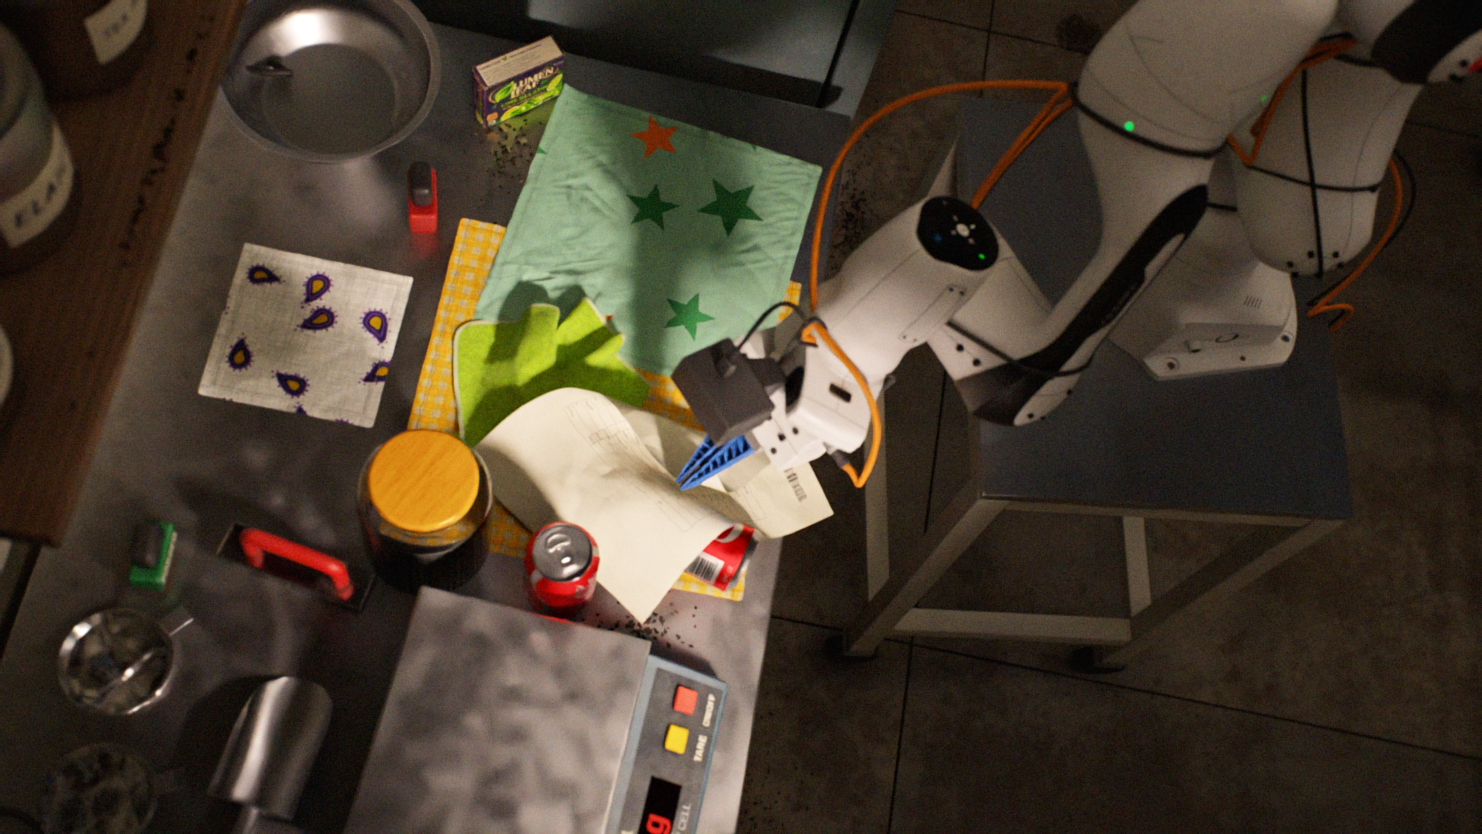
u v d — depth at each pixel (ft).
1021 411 4.268
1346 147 4.459
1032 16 9.223
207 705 4.619
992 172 4.157
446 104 5.418
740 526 4.839
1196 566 8.151
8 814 4.435
